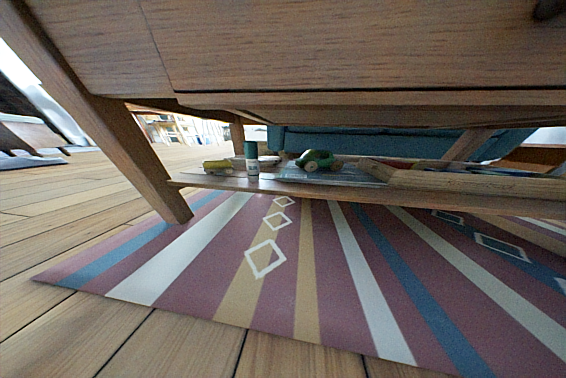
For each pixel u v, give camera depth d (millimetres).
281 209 391
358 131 829
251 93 127
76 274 197
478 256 251
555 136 895
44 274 195
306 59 105
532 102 103
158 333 144
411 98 112
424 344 140
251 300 172
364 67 103
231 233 289
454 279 207
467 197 222
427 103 112
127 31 111
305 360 129
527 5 77
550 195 222
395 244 273
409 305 173
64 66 132
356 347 136
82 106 152
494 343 142
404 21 87
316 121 370
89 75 138
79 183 543
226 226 311
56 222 310
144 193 246
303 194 223
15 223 303
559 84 94
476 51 90
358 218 359
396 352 134
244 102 132
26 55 127
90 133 175
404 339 143
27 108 1481
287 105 131
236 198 450
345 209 403
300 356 132
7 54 1257
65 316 155
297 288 188
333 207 412
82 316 155
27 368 120
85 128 171
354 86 111
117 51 121
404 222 348
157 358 128
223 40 105
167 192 259
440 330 151
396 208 419
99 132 172
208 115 350
